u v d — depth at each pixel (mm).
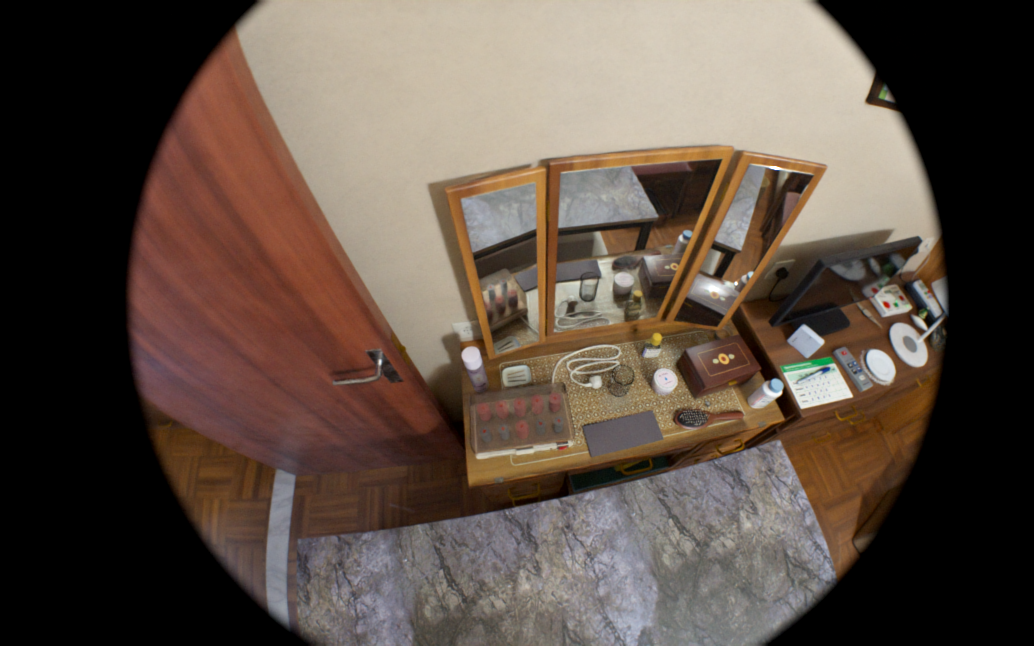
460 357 1239
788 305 1024
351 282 642
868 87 636
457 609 690
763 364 1164
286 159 456
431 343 1138
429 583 720
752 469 850
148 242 479
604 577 725
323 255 580
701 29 535
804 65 598
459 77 546
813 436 1462
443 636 656
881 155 801
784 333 1163
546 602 699
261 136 407
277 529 1461
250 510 1503
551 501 825
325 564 733
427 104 571
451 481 1617
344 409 1064
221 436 1126
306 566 727
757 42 559
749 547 743
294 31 440
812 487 1535
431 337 1111
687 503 812
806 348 1087
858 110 686
